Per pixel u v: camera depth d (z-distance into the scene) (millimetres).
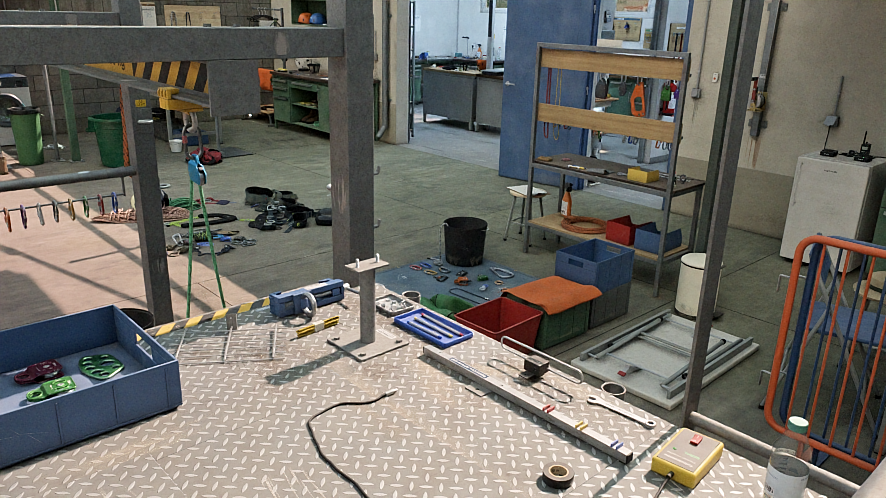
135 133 3440
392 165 8517
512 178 8044
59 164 8053
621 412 1602
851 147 5579
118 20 3268
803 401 3538
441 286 4855
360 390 1672
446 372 1767
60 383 1589
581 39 7127
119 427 1496
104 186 7172
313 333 1954
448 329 1989
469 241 5154
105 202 6612
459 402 1634
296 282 4852
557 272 4348
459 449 1460
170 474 1356
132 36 1643
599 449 1474
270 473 1367
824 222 5268
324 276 4974
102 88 10050
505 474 1386
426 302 4245
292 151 9149
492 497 1319
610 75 11127
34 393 1568
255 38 1849
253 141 9729
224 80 1813
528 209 5469
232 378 1708
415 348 1886
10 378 1649
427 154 9218
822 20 5549
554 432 1529
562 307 3909
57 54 1548
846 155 5343
